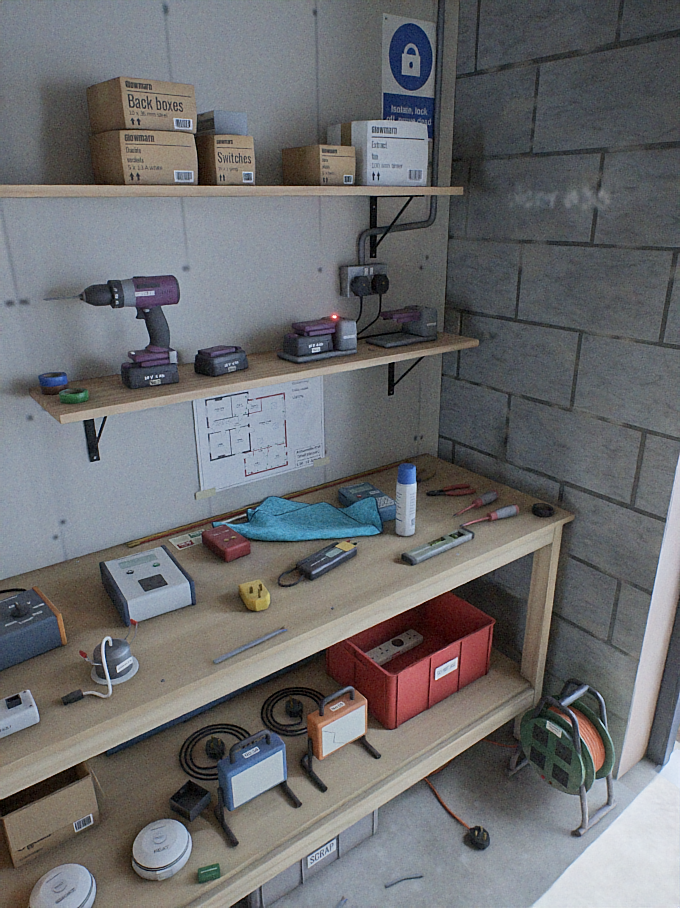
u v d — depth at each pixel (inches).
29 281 56.40
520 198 73.28
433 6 72.20
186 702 49.88
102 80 55.26
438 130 76.45
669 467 66.41
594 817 75.06
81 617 56.42
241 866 60.22
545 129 69.02
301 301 73.14
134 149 50.28
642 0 58.59
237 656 51.43
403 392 86.49
